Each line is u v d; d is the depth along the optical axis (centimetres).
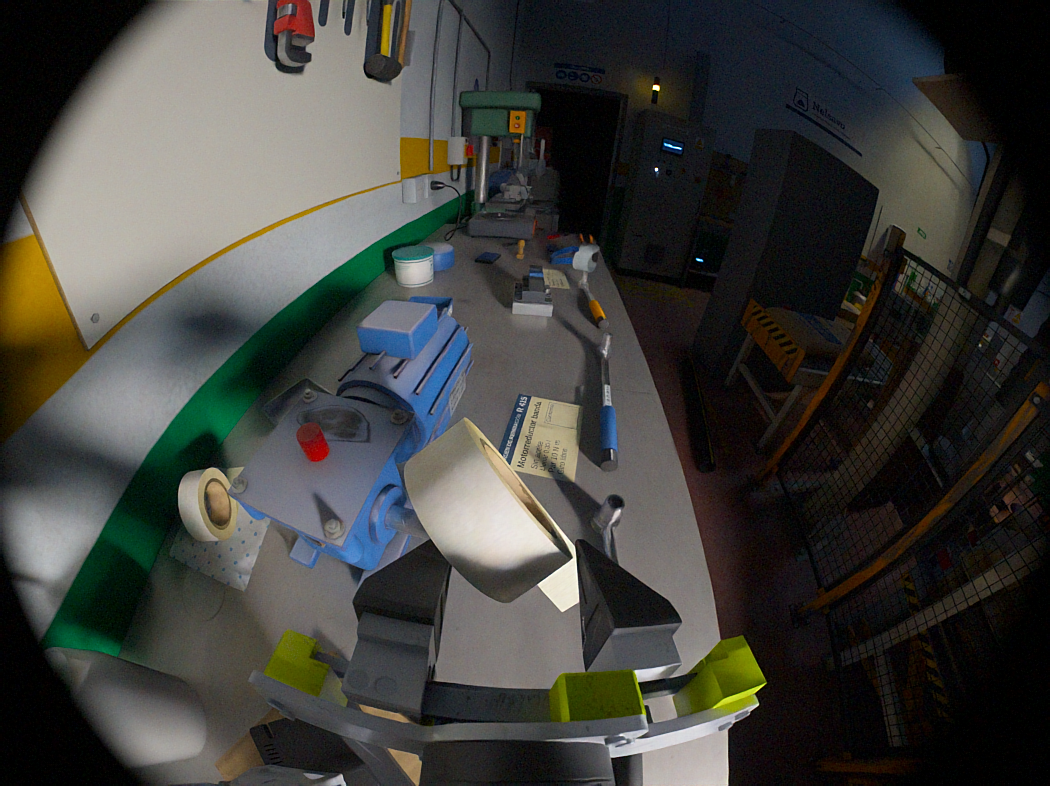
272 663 6.3
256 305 43.9
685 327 283.4
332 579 28.2
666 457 45.3
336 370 54.2
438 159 115.9
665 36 202.2
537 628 27.4
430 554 11.7
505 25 153.6
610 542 33.3
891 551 57.7
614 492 40.3
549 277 94.2
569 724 5.5
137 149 11.1
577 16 200.3
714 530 131.0
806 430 119.2
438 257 90.2
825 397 108.6
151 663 11.9
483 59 133.8
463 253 107.2
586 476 42.0
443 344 40.1
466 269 94.9
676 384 213.6
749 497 145.1
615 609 9.6
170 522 26.3
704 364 233.7
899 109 136.5
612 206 354.8
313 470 23.4
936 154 143.5
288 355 55.1
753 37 168.3
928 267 48.0
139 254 17.5
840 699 48.3
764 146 137.1
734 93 233.1
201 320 32.2
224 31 11.6
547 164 470.0
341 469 23.9
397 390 31.9
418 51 66.8
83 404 13.0
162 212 18.8
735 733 61.2
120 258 14.8
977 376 84.4
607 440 43.9
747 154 282.1
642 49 220.6
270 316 48.1
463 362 44.1
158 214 18.3
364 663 6.9
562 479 41.3
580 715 5.8
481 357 60.2
